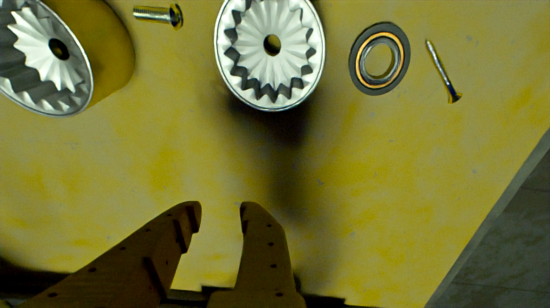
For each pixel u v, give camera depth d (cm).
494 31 17.1
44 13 12.2
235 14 13.1
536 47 17.7
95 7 14.6
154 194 23.1
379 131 20.5
